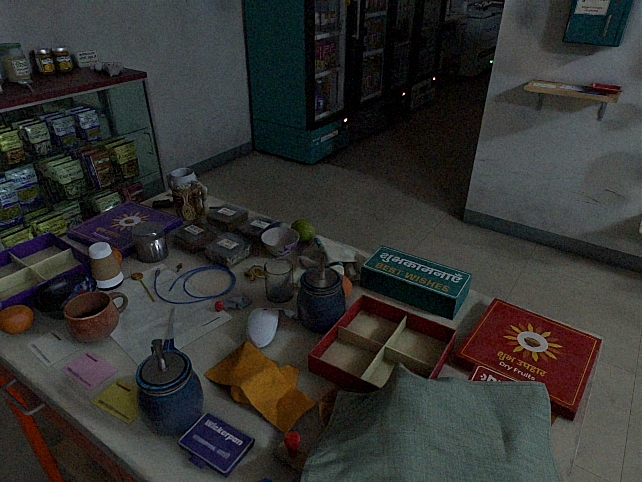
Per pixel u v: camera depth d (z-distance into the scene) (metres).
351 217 3.137
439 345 0.933
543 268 2.642
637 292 2.460
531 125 2.592
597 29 2.127
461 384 0.745
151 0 2.938
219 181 3.615
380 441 0.655
